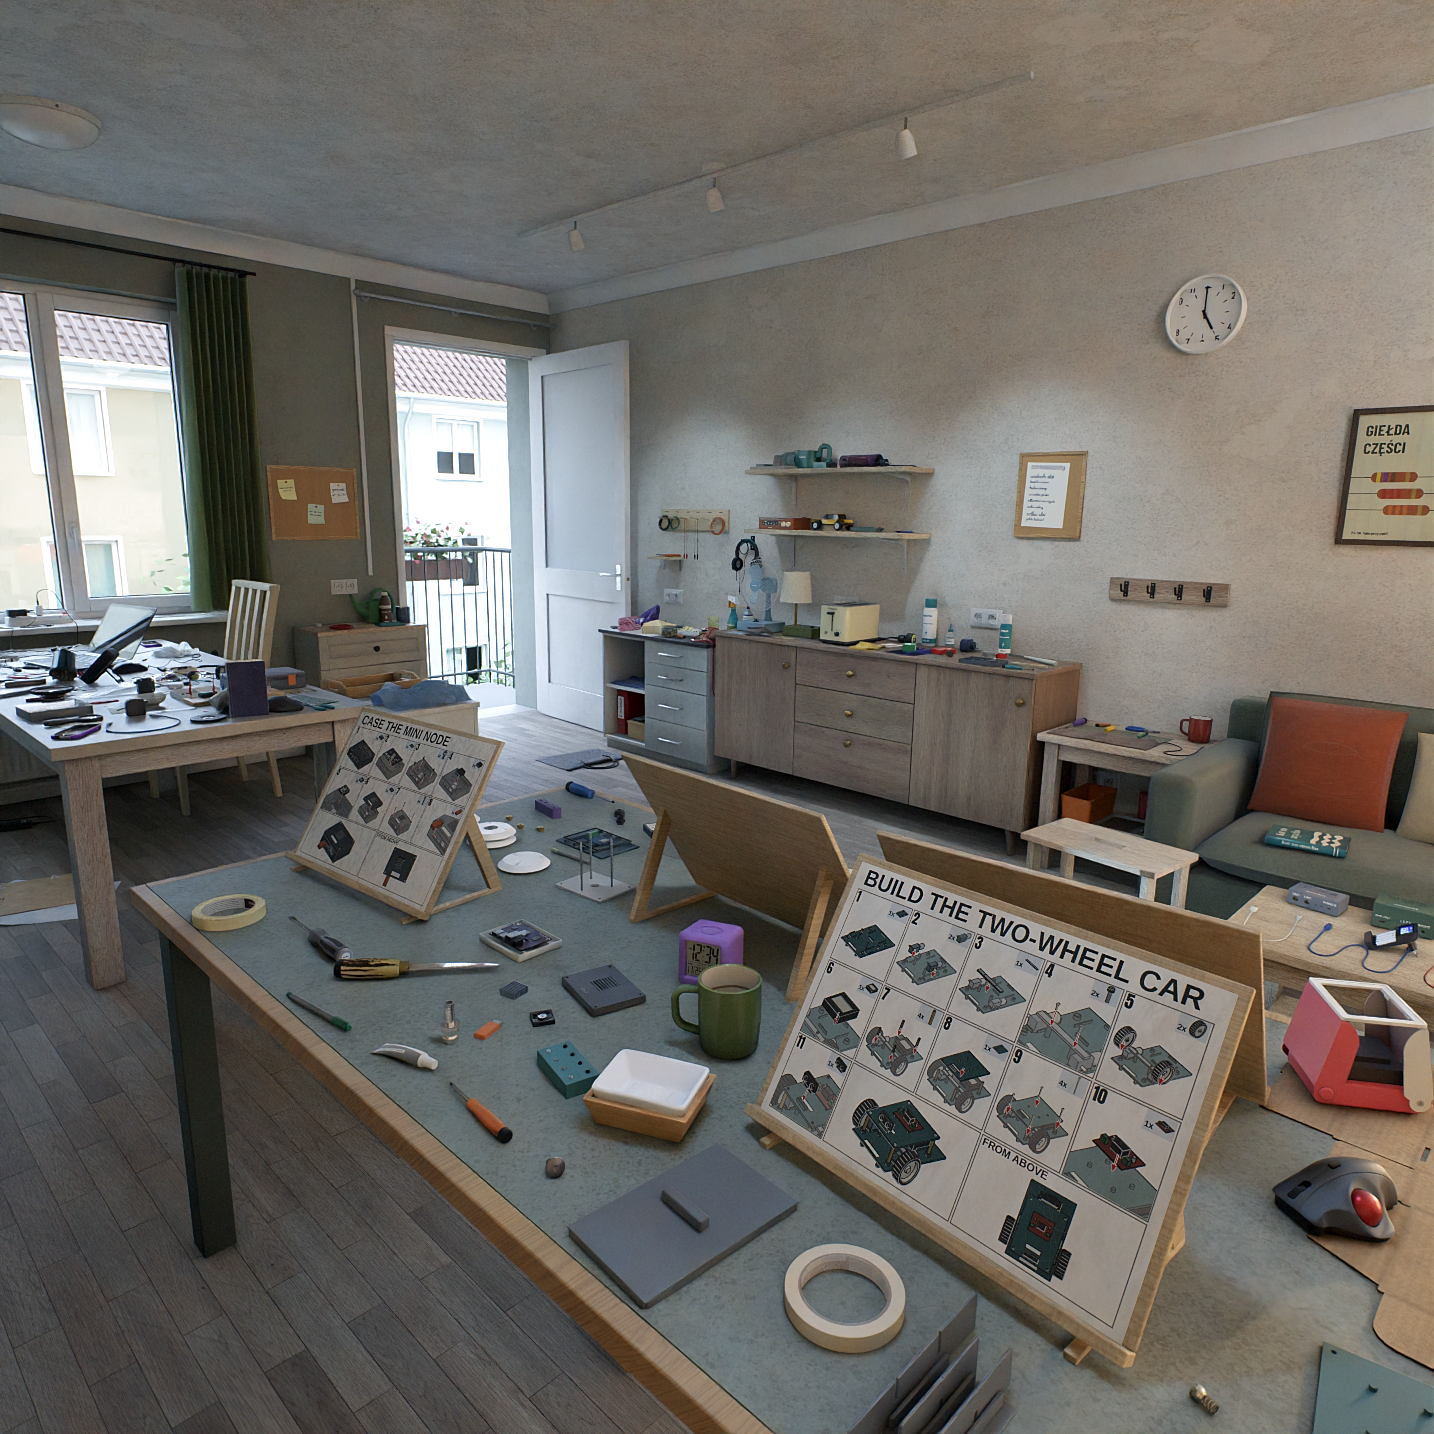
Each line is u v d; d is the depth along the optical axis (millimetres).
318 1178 2085
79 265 4500
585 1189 988
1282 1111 1129
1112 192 3801
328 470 5454
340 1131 2242
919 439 4564
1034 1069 918
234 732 3009
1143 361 3821
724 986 1280
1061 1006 927
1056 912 1116
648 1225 927
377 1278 1818
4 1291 1776
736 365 5285
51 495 4665
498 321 6082
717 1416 743
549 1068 1174
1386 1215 940
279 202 4387
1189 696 3877
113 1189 2043
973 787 4120
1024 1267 853
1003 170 3843
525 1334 1700
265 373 5151
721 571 5580
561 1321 1728
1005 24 2696
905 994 1035
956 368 4382
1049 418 4116
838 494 4932
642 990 1397
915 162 3770
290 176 4036
